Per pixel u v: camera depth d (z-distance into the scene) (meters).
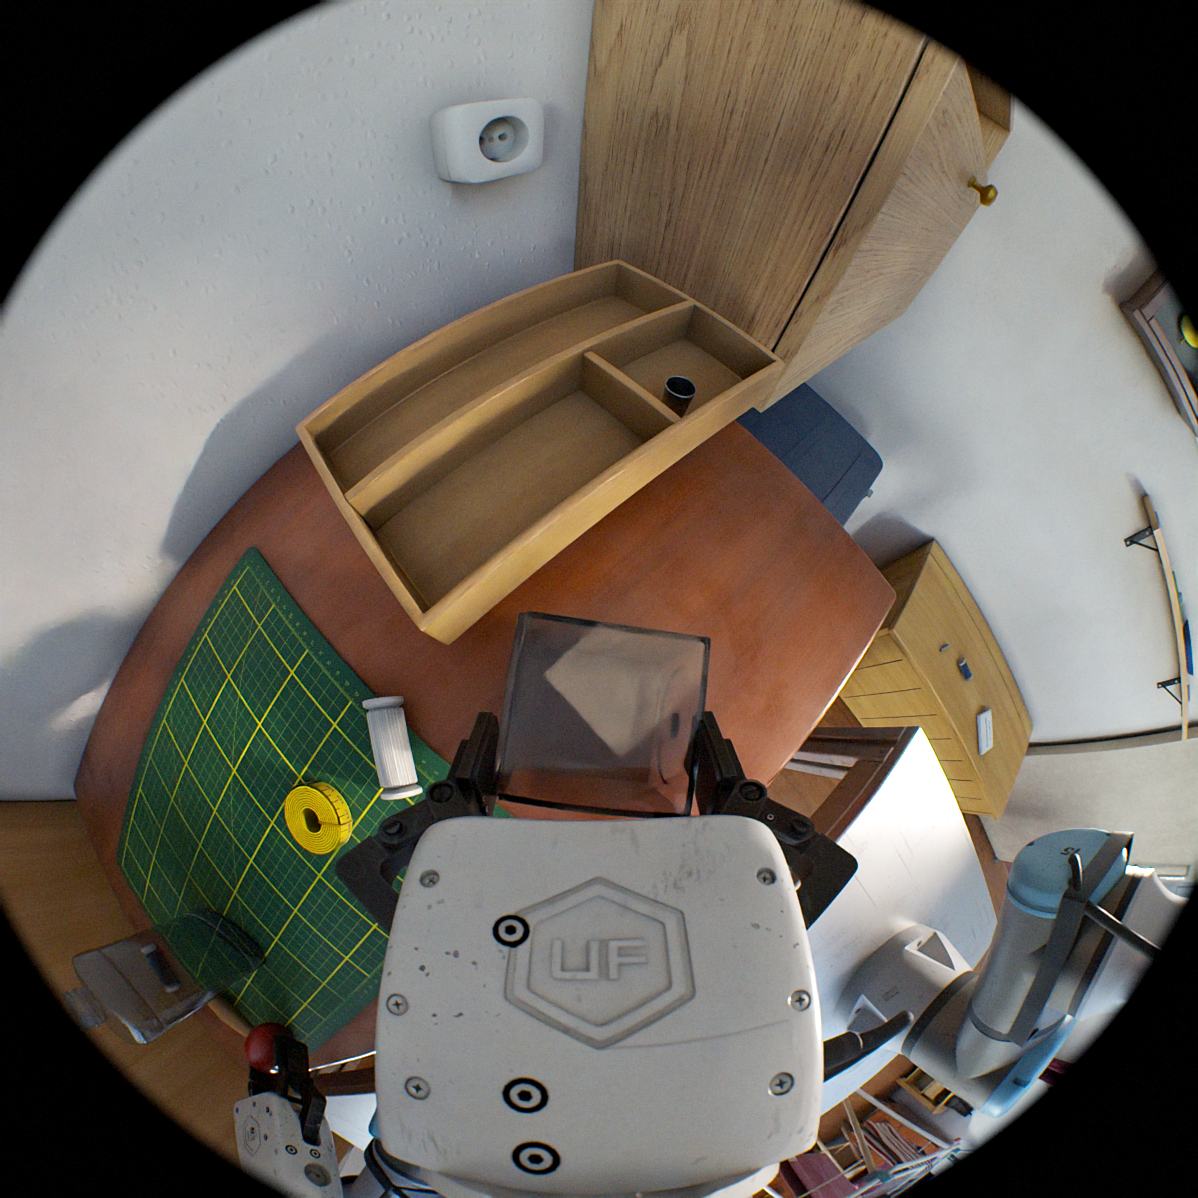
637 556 0.248
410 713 0.213
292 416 0.236
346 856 0.092
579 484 0.190
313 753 0.196
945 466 0.616
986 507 0.568
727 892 0.071
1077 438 0.263
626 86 0.093
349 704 0.207
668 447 0.174
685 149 0.132
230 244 0.084
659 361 0.220
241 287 0.116
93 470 0.093
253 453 0.228
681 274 0.240
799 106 0.058
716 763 0.128
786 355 0.236
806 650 0.240
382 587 0.231
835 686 0.235
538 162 0.147
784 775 1.026
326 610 0.224
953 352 0.423
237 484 0.233
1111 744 0.316
